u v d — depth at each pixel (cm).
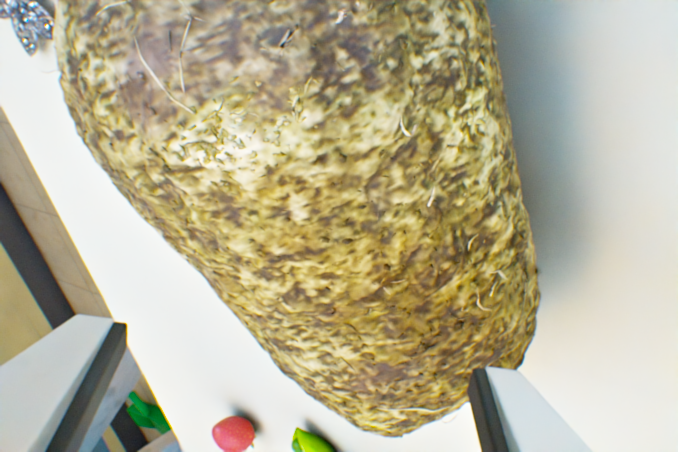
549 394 26.8
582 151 19.9
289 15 12.8
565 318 24.0
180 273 37.6
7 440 7.2
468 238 16.4
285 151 13.5
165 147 13.9
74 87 15.0
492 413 9.4
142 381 275.1
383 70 13.4
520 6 18.5
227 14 12.8
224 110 13.2
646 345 22.8
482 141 15.8
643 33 17.1
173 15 13.0
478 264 17.0
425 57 13.9
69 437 7.9
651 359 23.0
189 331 41.2
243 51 12.9
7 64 34.9
